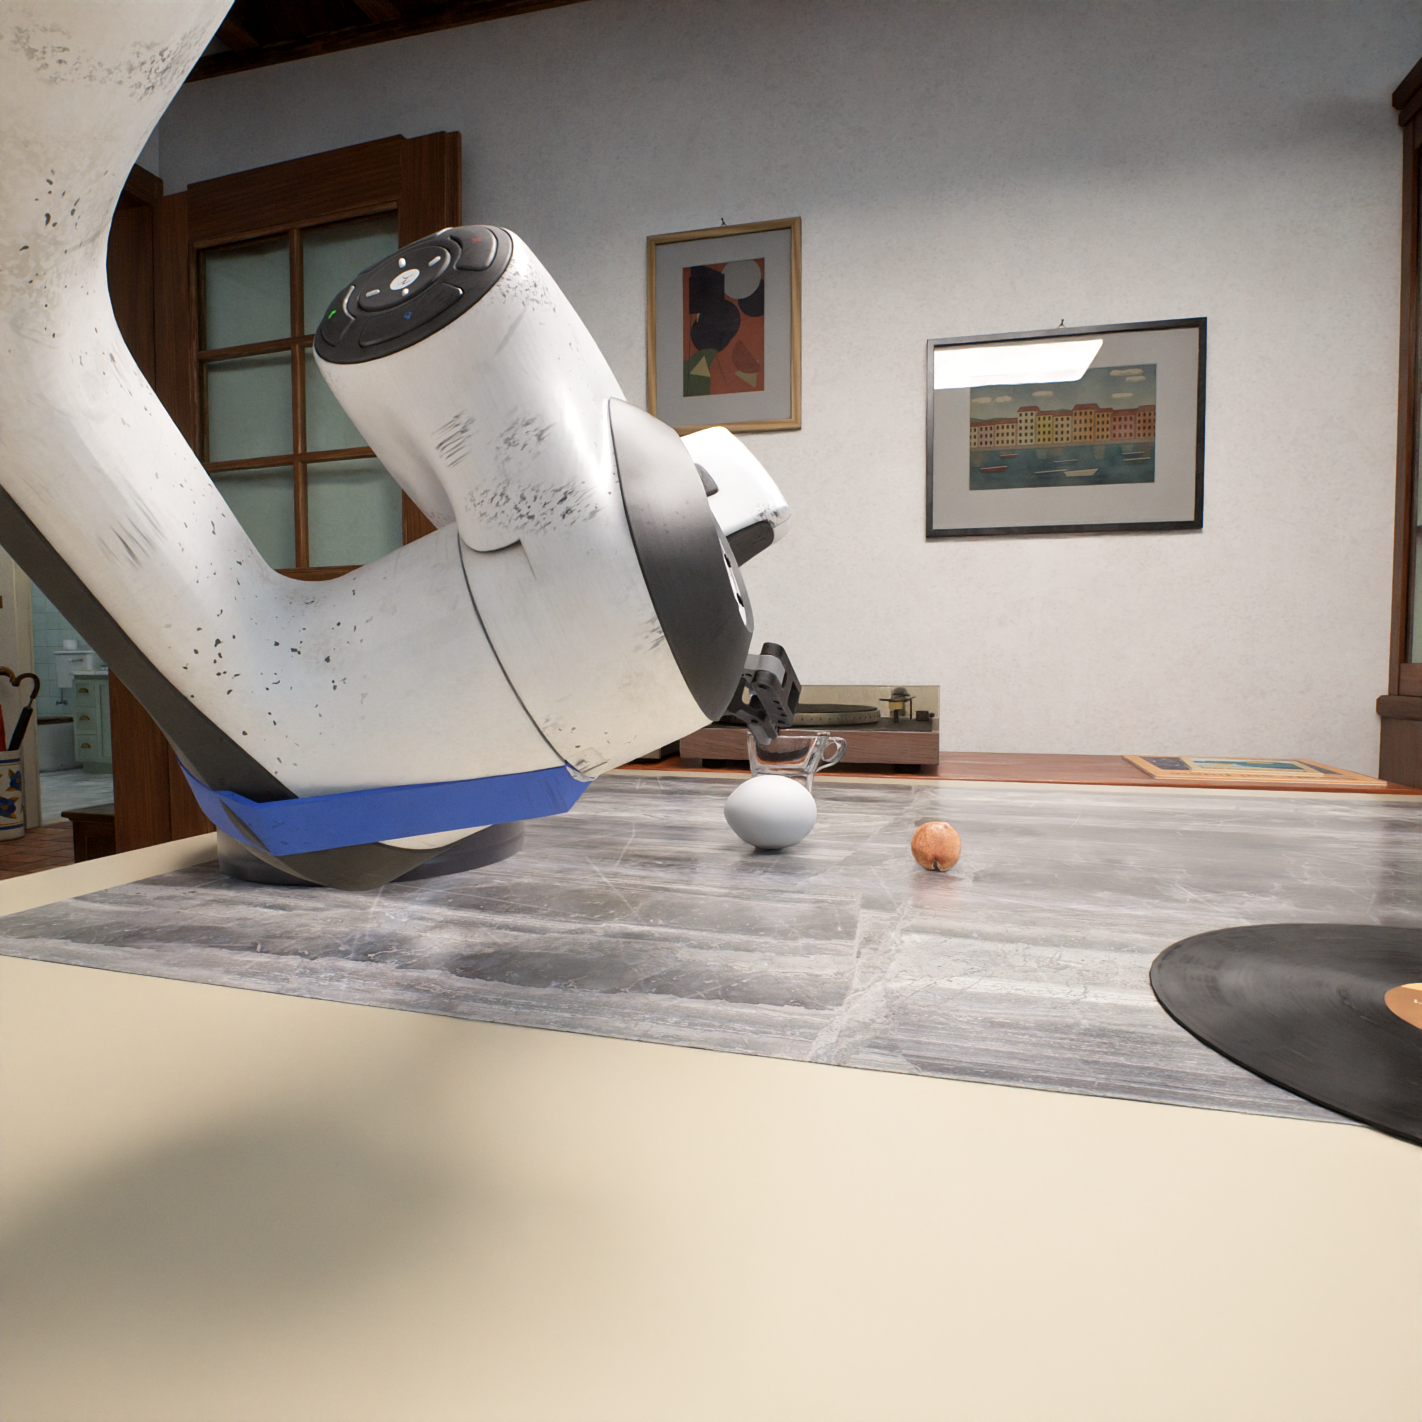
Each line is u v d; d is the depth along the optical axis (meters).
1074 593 1.724
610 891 0.607
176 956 0.469
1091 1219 0.247
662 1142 0.289
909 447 1.786
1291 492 1.618
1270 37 1.579
